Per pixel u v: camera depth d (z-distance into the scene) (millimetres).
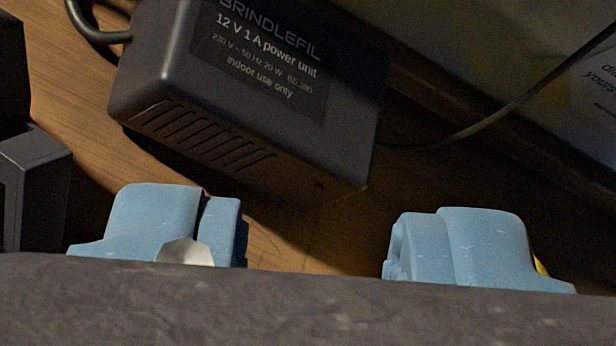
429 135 697
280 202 610
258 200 613
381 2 653
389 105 685
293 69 578
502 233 112
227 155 577
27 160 419
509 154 728
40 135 432
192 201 112
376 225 655
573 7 633
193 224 108
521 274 106
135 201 112
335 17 653
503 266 106
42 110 556
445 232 112
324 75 588
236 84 556
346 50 602
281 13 584
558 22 645
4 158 420
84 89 572
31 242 435
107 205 562
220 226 110
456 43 673
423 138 694
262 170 585
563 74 678
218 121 554
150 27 566
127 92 555
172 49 542
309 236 626
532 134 720
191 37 548
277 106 566
